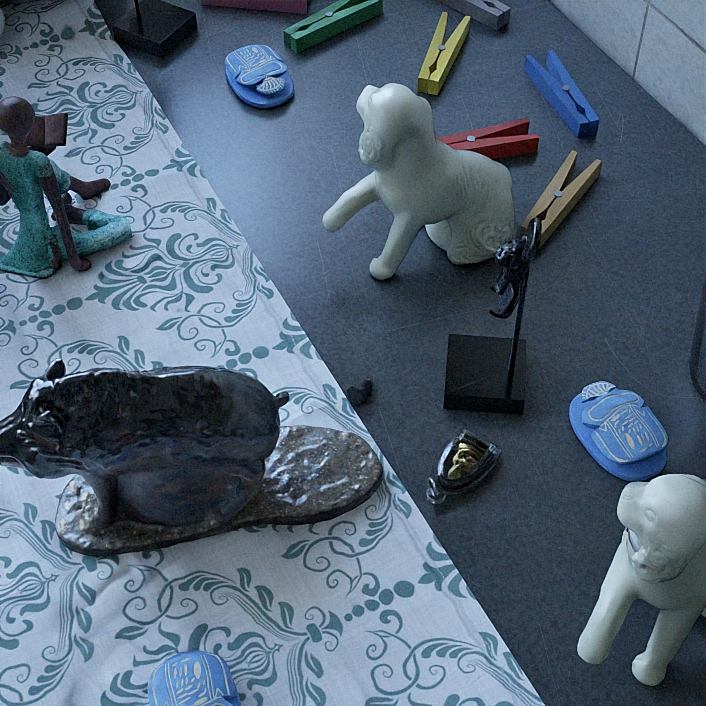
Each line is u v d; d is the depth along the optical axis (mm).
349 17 812
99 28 818
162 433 504
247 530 561
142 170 724
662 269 670
